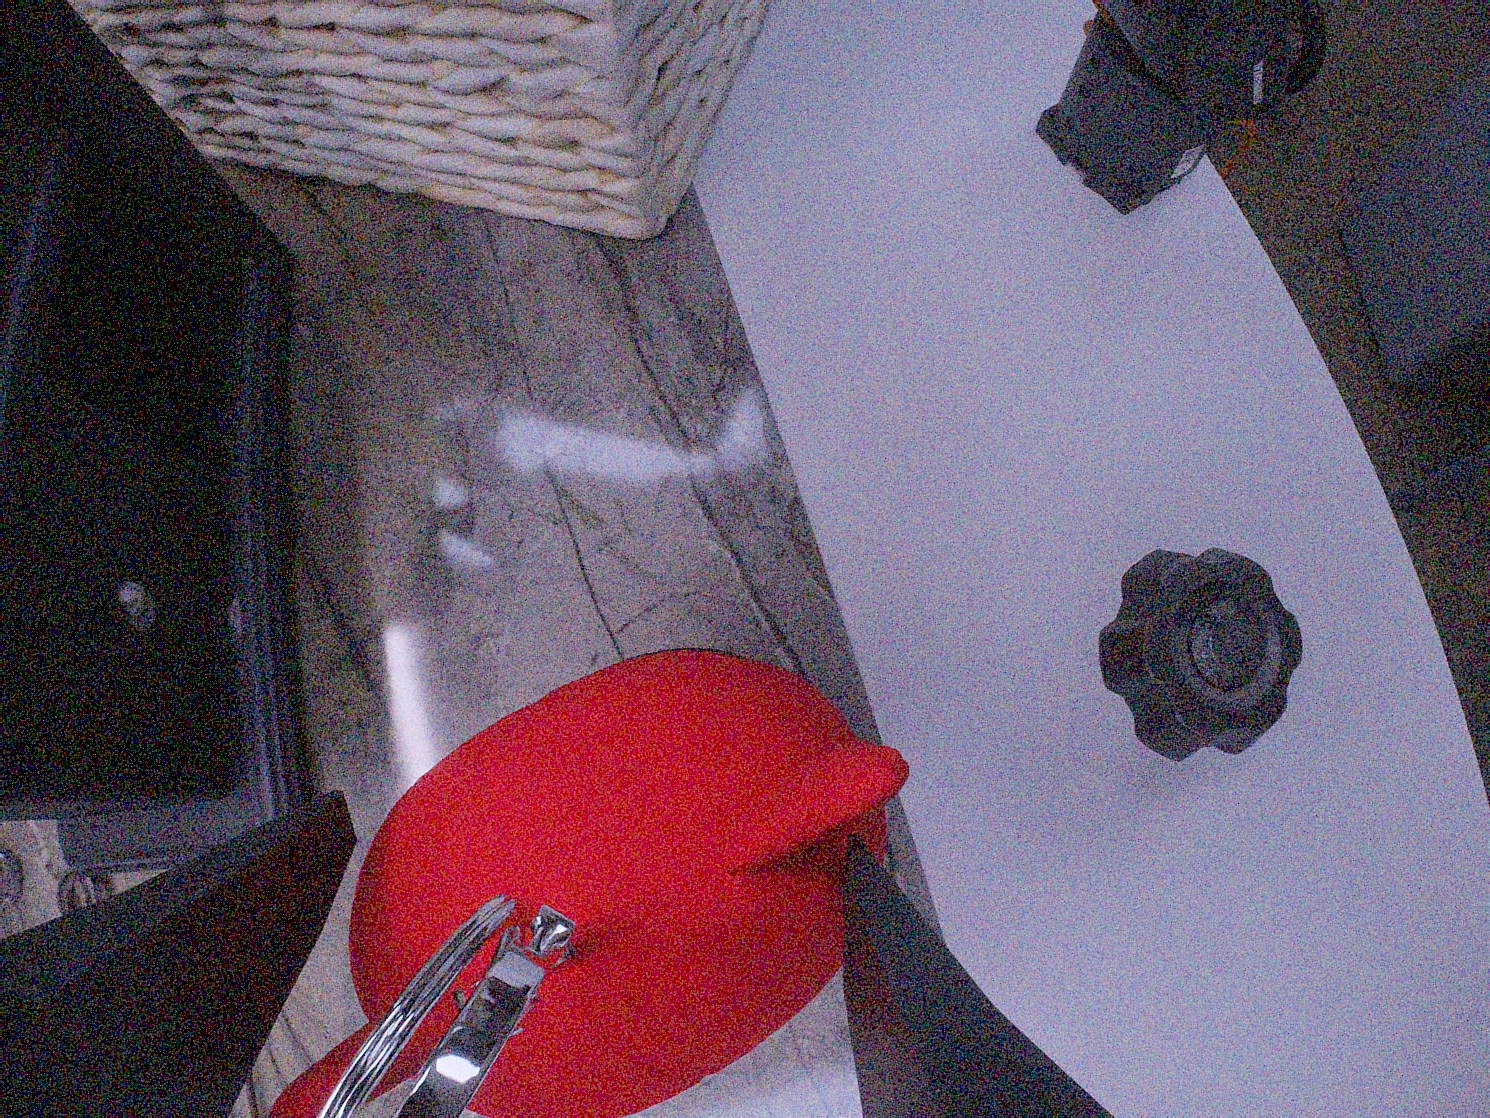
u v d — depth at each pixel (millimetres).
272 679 226
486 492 256
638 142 221
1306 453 258
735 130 294
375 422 263
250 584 230
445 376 267
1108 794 230
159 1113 66
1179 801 229
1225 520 252
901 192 286
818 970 106
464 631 244
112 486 186
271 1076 206
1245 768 231
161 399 246
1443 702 233
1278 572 247
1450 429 1139
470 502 255
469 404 264
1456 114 882
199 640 215
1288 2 168
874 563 250
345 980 216
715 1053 98
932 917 221
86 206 199
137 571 192
